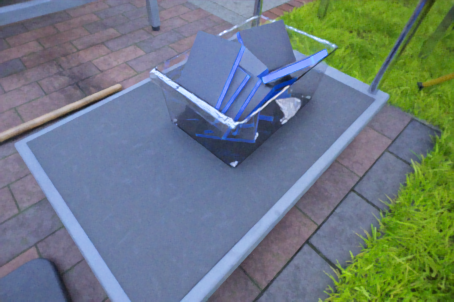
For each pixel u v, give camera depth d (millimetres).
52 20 1214
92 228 412
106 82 923
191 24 1219
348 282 523
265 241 573
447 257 548
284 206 447
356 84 674
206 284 367
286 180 477
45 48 1058
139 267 376
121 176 475
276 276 532
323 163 508
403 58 1030
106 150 513
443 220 605
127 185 463
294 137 546
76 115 578
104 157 502
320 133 555
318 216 613
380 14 1316
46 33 1136
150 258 385
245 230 415
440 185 676
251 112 482
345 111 602
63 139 529
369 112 606
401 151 750
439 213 617
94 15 1258
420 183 678
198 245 398
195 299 354
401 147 760
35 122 755
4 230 576
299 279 526
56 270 512
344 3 1373
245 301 498
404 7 1397
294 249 563
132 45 1087
